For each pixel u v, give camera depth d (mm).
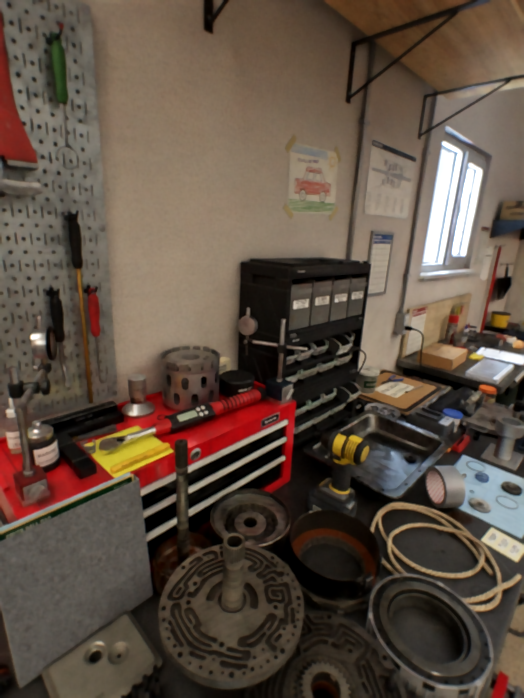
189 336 1094
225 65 972
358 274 1382
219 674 531
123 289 917
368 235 1674
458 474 1013
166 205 946
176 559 790
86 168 778
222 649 563
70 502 624
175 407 951
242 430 909
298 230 1328
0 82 619
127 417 910
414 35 1231
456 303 2724
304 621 668
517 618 1663
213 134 994
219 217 1071
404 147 1718
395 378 1978
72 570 628
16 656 580
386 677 588
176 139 924
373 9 1102
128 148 847
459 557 879
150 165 893
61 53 675
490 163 2611
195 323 1099
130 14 786
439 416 1414
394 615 736
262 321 1144
